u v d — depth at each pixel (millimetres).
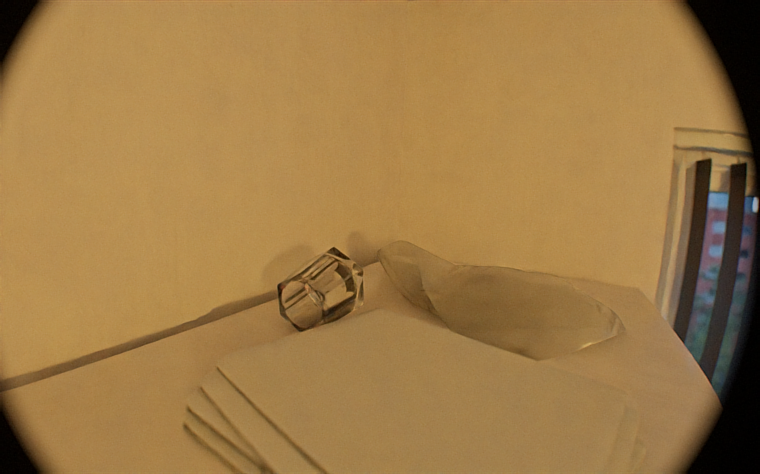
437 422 202
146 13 322
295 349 291
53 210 275
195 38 375
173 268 386
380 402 222
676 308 755
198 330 374
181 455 193
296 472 165
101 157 307
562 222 729
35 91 248
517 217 775
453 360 281
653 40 597
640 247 656
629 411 211
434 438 188
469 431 194
